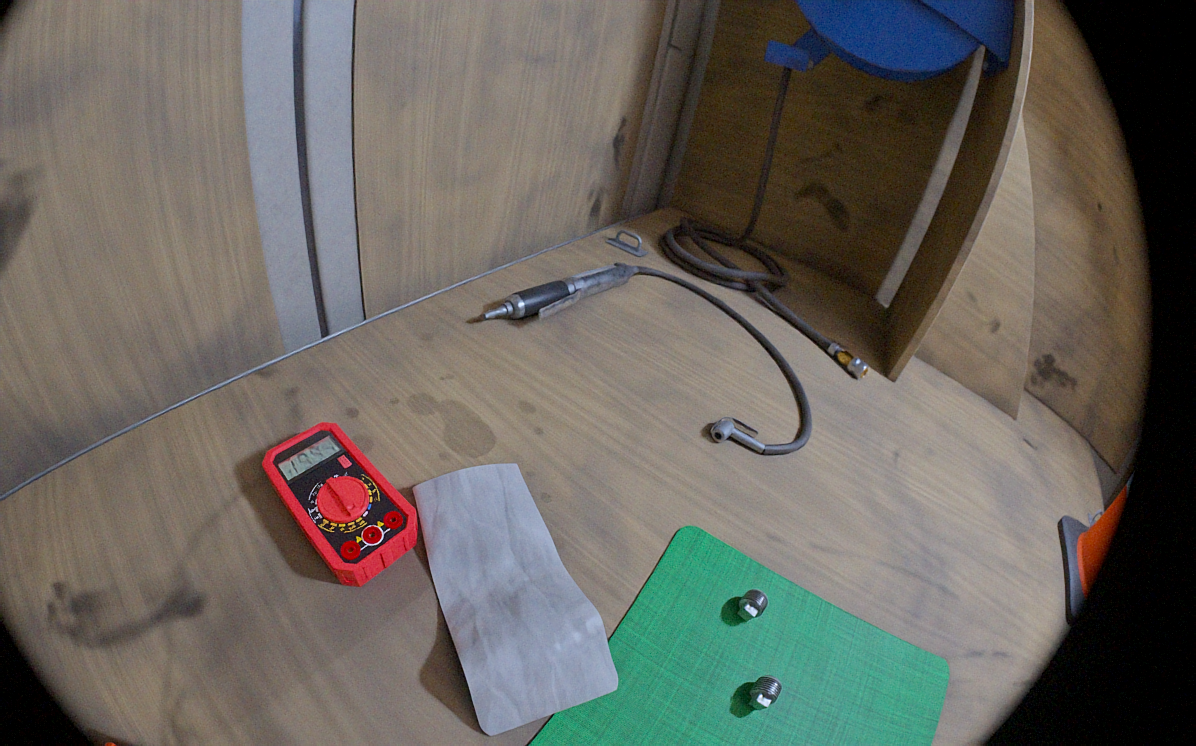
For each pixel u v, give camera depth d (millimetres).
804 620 276
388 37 405
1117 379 397
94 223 261
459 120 538
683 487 388
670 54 857
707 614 283
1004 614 234
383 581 279
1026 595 242
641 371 527
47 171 204
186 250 347
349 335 504
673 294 709
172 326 364
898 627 259
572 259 762
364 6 365
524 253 796
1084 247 448
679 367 544
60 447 283
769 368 570
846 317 750
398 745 186
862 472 420
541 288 589
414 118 485
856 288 889
